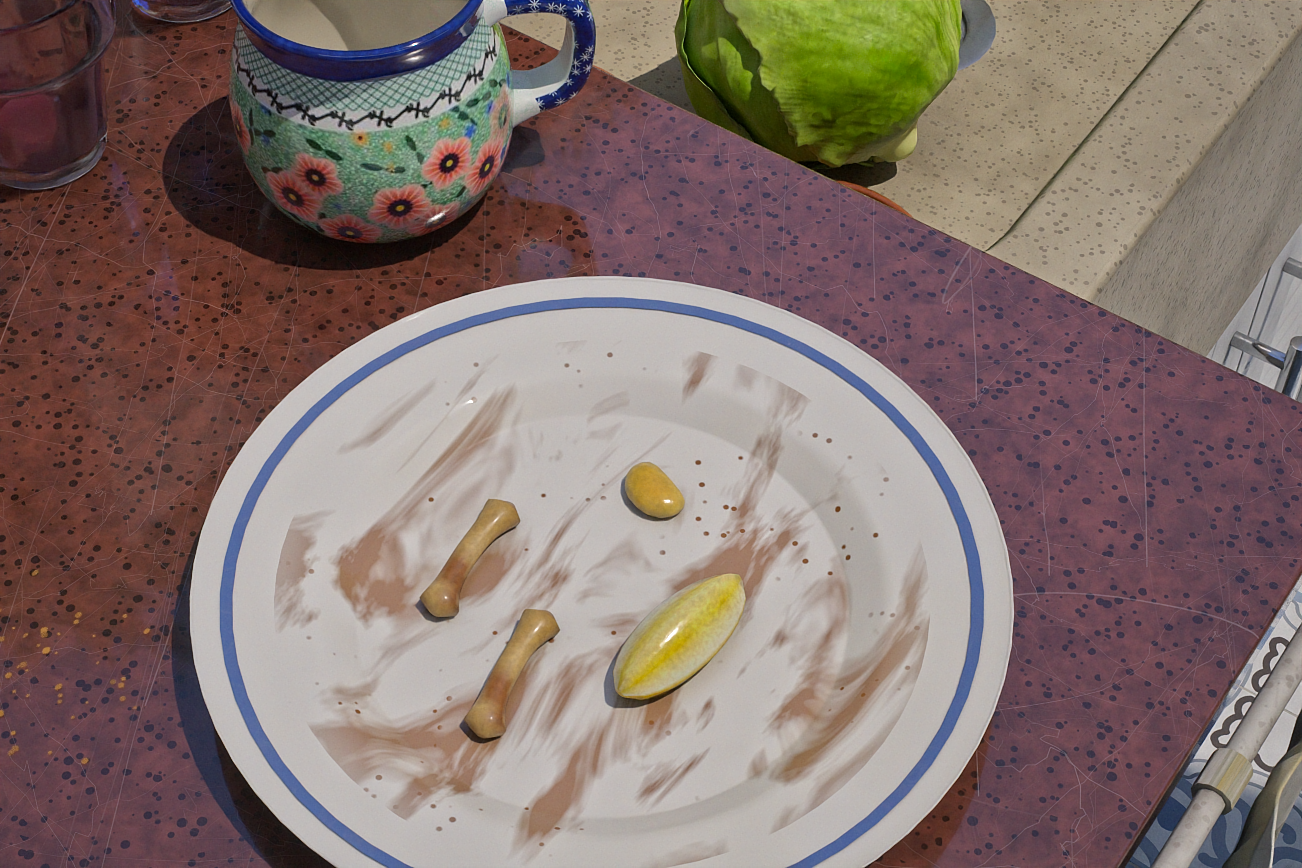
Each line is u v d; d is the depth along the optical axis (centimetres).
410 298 82.2
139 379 79.6
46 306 81.8
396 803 66.7
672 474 76.3
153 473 76.9
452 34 76.8
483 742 69.4
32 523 75.5
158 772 69.4
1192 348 118.6
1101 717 71.1
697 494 75.7
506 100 81.5
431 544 74.3
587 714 70.1
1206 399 79.6
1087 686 71.8
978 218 124.8
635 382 77.8
